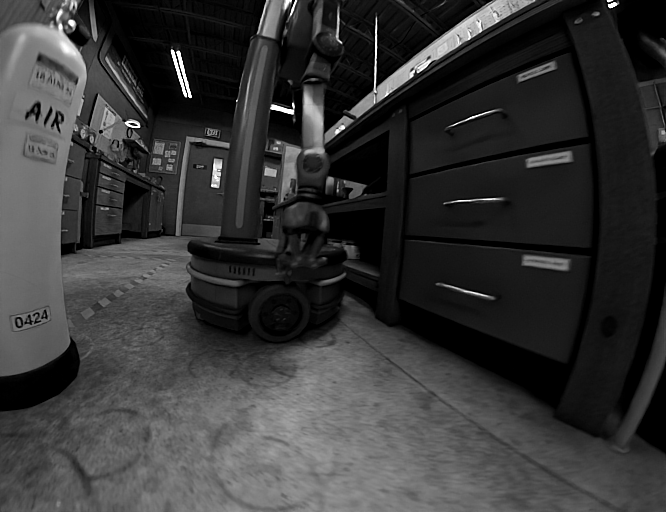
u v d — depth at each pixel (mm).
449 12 1724
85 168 1308
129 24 1727
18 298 152
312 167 430
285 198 2351
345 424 282
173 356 387
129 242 2089
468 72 441
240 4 1863
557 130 280
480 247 435
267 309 509
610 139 192
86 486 92
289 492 167
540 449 180
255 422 267
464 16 1740
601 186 214
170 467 162
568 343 250
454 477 177
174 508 116
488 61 386
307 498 161
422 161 605
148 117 3078
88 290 599
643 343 220
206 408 274
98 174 1385
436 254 549
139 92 2526
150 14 1703
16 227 152
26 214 166
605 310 199
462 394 341
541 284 311
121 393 245
